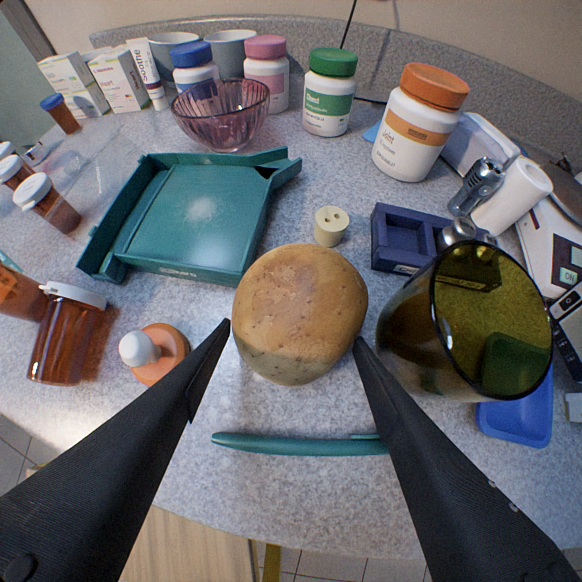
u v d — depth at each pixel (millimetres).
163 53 252
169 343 142
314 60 181
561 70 208
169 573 166
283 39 202
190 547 182
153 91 260
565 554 592
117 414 54
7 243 188
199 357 91
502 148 179
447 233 166
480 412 121
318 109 223
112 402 136
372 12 236
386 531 109
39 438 119
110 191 216
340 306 111
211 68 216
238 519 112
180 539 185
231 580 169
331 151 244
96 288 170
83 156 248
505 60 232
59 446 118
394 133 188
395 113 175
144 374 133
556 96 230
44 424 123
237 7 256
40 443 767
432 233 178
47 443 118
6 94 466
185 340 152
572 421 127
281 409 142
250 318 112
